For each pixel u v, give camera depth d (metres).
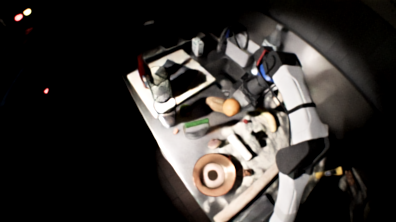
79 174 1.294
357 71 0.439
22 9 0.762
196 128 0.652
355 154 0.548
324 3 0.417
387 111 0.372
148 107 0.670
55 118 1.193
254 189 0.501
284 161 0.301
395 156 0.351
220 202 0.512
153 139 1.543
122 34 0.979
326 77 0.553
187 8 1.149
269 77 0.389
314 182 0.548
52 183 1.084
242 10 0.749
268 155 0.607
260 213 0.477
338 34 0.440
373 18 0.287
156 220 1.172
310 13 0.494
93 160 1.383
